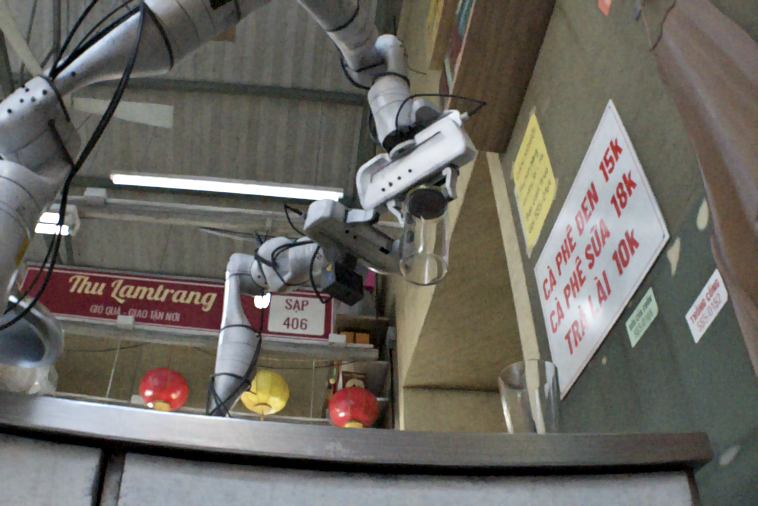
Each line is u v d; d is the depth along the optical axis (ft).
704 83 2.641
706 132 2.697
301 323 12.101
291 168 20.807
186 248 21.899
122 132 19.700
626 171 3.661
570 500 1.988
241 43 18.720
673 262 3.091
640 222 3.457
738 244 2.386
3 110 2.110
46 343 2.434
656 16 3.355
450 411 10.799
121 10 17.815
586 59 4.353
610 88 3.956
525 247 5.430
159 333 11.418
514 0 4.994
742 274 2.308
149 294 11.970
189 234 21.626
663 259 3.200
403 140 3.575
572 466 2.038
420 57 11.931
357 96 19.648
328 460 1.934
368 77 3.604
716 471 2.523
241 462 1.948
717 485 2.497
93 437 1.844
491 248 8.470
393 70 3.474
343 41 3.297
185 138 20.026
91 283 11.902
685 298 2.959
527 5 5.026
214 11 2.461
